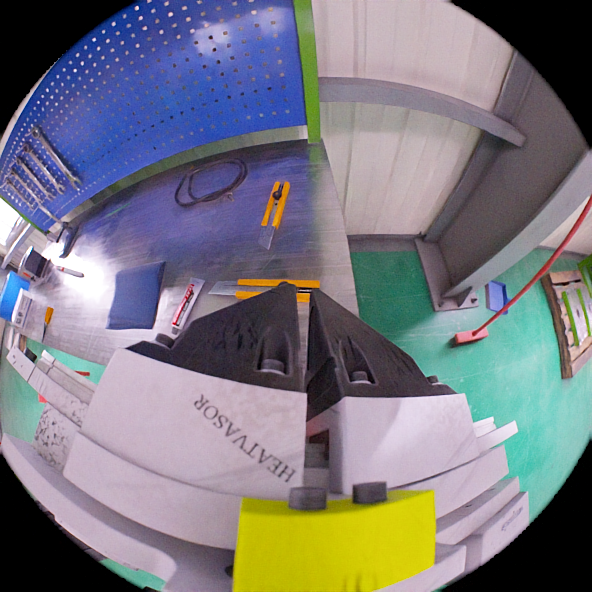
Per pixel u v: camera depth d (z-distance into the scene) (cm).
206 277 36.7
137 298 36.5
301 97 38.3
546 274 98.5
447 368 93.0
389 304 112.7
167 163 71.9
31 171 28.0
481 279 81.6
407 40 23.7
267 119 44.6
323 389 5.4
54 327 38.9
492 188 59.9
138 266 39.0
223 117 42.4
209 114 43.8
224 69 28.8
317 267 34.8
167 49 19.0
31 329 41.6
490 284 106.4
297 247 36.8
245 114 42.5
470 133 49.6
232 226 40.9
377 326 108.8
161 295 36.6
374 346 6.1
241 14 14.9
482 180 65.1
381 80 40.0
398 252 125.1
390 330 106.9
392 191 92.3
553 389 61.8
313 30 19.7
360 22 21.4
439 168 72.8
